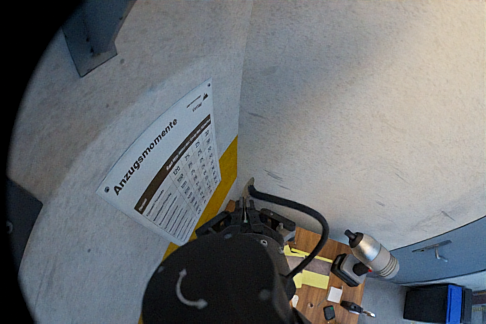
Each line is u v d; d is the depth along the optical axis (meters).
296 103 0.293
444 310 0.950
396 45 0.151
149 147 0.137
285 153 0.420
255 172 0.531
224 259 0.060
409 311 1.346
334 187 0.476
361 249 0.381
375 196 0.450
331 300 0.507
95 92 0.054
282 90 0.277
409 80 0.185
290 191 0.565
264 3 0.147
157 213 0.192
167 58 0.101
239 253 0.063
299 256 0.496
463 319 0.885
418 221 0.477
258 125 0.366
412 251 0.698
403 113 0.235
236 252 0.063
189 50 0.120
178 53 0.109
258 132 0.384
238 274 0.053
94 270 0.089
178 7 0.070
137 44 0.064
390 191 0.411
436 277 1.035
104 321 0.094
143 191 0.150
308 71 0.233
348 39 0.170
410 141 0.273
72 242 0.063
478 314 1.643
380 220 0.547
